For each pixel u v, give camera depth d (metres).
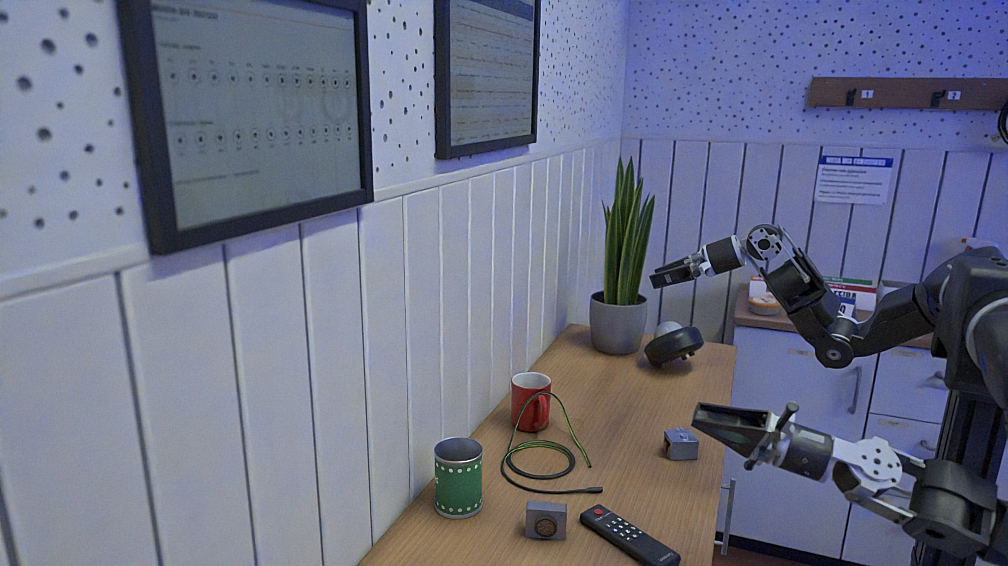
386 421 0.977
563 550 0.965
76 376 0.508
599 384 1.525
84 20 0.484
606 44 2.006
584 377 1.561
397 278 0.959
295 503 0.790
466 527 1.013
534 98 1.388
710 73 2.214
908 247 2.134
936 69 1.990
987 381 0.738
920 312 1.017
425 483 1.133
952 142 2.023
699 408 0.813
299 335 0.761
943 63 1.980
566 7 1.583
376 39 0.842
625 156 2.380
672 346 1.544
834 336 1.109
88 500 0.530
